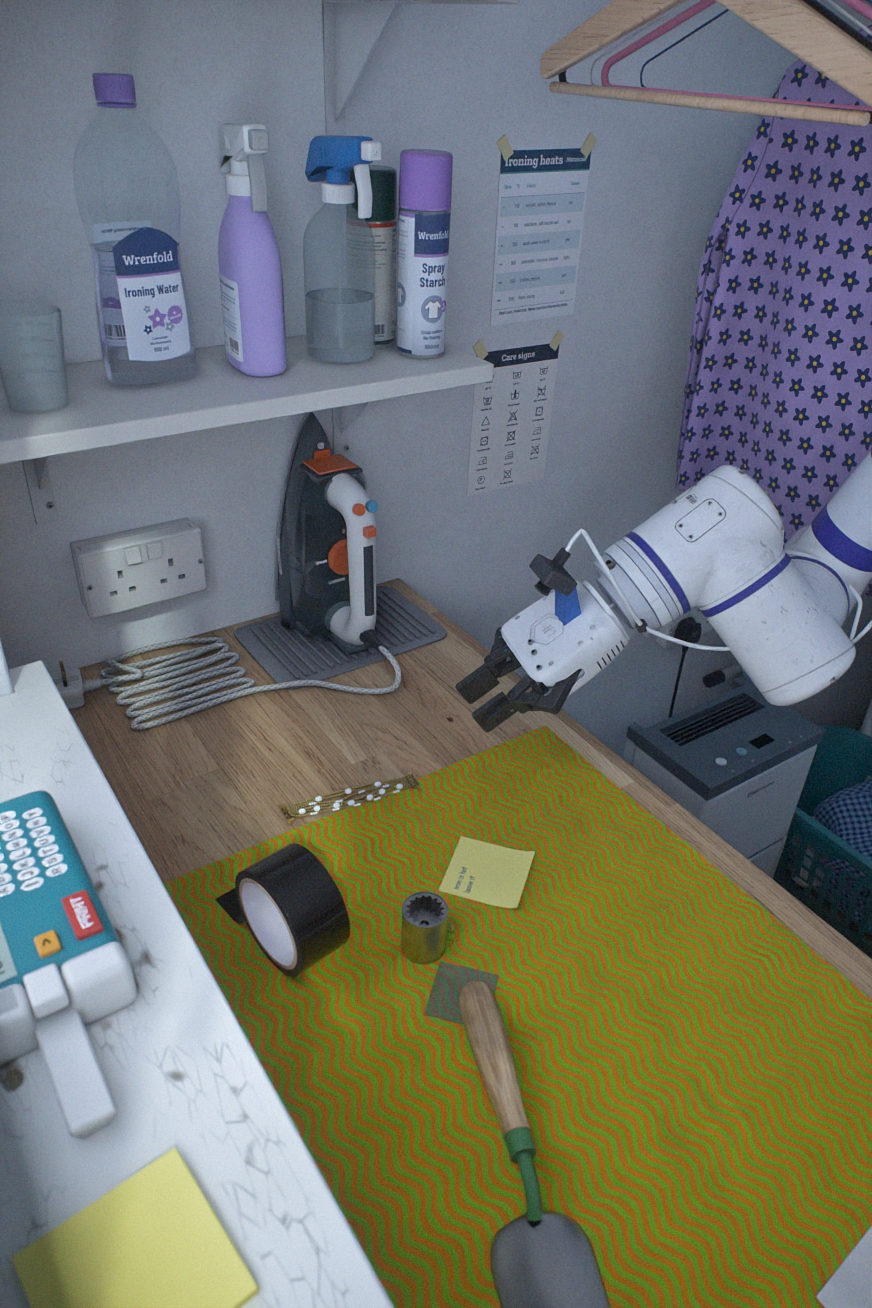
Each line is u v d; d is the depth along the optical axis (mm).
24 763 665
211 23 894
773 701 927
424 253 976
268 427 1137
